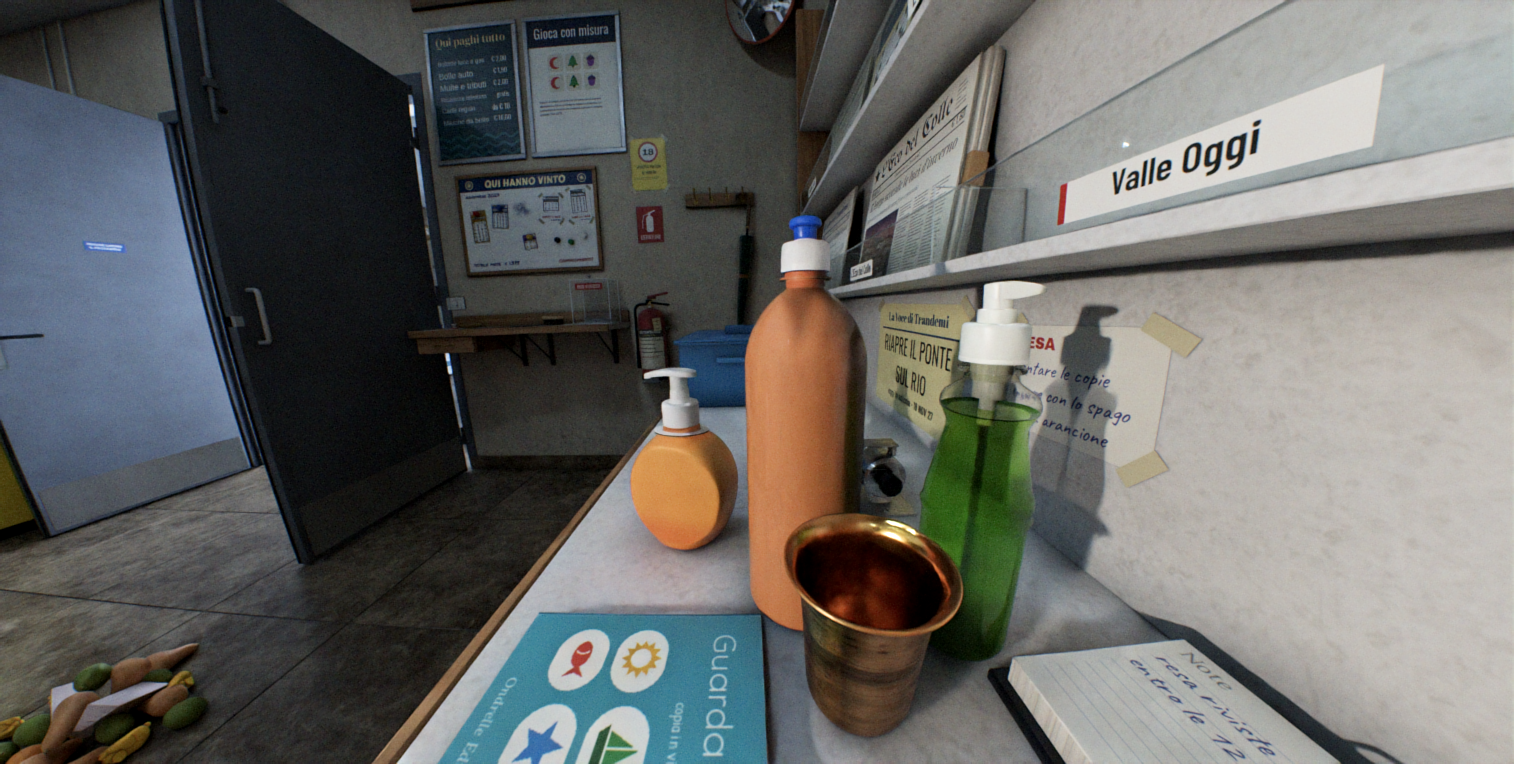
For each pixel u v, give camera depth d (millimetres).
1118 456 242
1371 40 116
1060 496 294
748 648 210
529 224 1931
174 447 1851
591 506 395
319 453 1372
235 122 1084
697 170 1887
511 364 2107
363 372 1566
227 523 1584
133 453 1686
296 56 1248
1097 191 160
